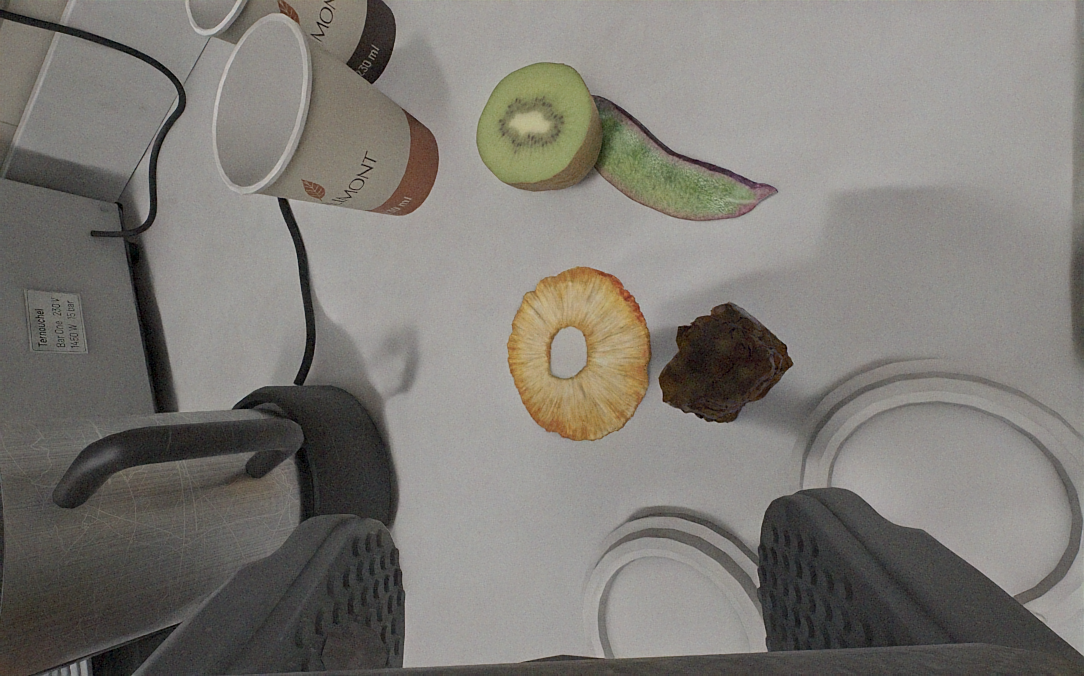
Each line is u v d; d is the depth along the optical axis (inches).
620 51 9.56
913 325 6.92
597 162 9.59
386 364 12.60
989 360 6.48
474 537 10.82
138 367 18.06
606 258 9.49
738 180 7.76
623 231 9.33
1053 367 6.16
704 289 8.48
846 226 7.42
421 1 12.62
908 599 2.17
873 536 2.55
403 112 11.24
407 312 12.30
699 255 8.55
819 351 7.52
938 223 6.84
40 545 7.34
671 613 8.01
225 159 10.38
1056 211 6.22
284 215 14.98
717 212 8.07
